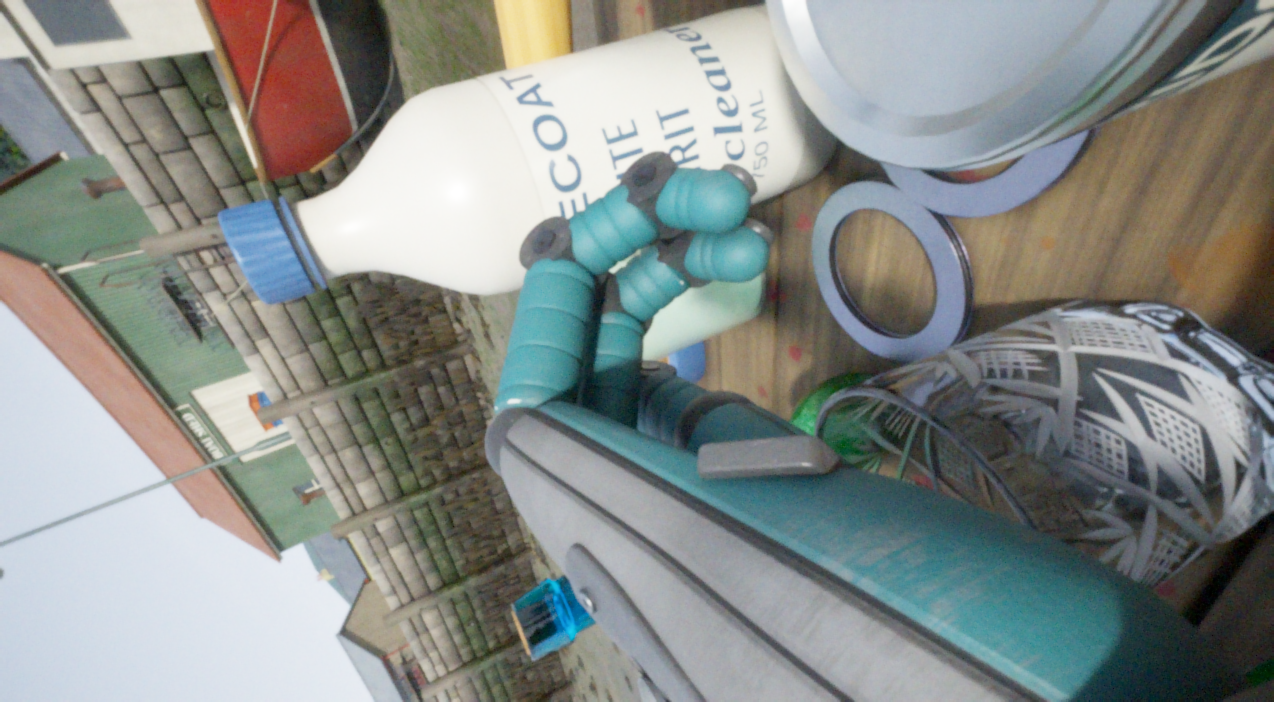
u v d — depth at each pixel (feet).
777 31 0.523
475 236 0.773
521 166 0.769
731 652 0.202
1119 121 0.669
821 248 1.073
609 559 0.261
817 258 1.091
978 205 0.798
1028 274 0.800
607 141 0.801
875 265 1.006
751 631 0.195
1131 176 0.677
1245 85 0.592
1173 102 0.632
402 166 0.767
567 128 0.787
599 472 0.279
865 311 1.064
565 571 0.306
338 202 0.790
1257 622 0.757
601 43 1.543
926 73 0.435
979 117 0.406
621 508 0.263
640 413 0.478
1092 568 0.184
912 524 0.189
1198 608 0.828
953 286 0.874
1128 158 0.674
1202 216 0.644
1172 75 0.366
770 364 1.392
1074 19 0.356
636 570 0.249
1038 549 0.185
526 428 0.336
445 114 0.768
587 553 0.270
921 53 0.433
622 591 0.254
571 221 0.443
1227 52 0.374
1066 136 0.414
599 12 1.498
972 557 0.176
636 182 0.425
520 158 0.768
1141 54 0.335
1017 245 0.798
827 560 0.185
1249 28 0.359
